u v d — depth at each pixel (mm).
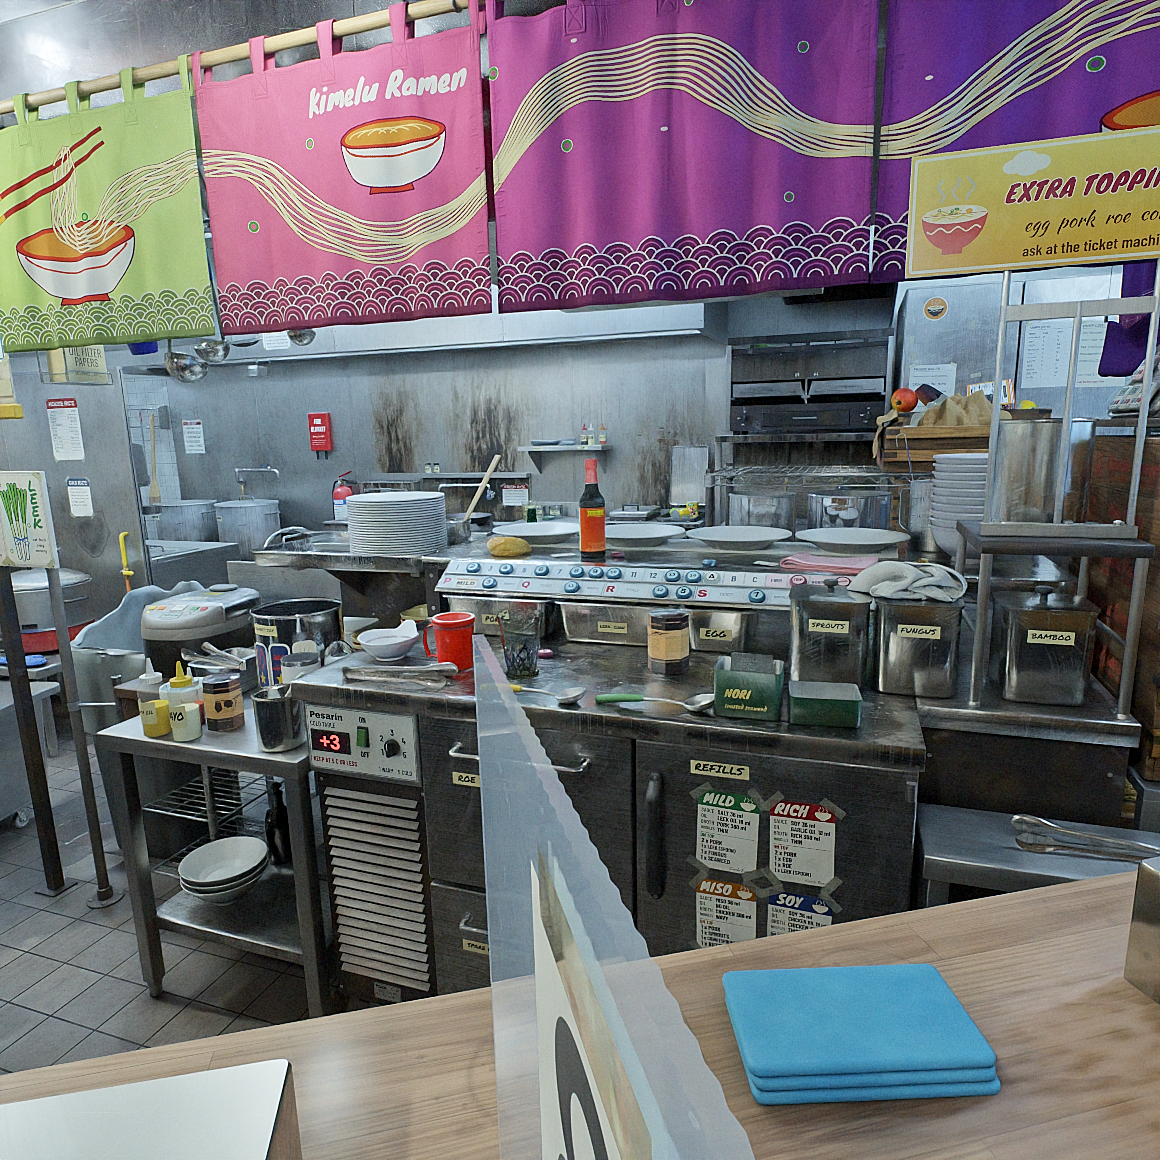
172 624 2094
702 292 1447
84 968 2026
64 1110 255
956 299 3651
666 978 405
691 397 4938
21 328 2030
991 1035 363
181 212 1806
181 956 2065
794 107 1337
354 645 2218
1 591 2184
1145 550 1191
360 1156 309
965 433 2005
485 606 1832
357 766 1563
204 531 6030
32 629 3438
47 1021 1843
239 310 1793
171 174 1795
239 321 1802
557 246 1521
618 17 1407
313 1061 356
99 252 1900
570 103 1455
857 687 1293
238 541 5732
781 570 1713
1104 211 1175
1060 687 1304
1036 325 3564
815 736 1211
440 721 1462
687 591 1695
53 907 2296
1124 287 2892
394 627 2614
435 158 1574
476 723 1435
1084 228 1188
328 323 1708
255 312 1782
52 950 2101
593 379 5130
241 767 1637
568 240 1516
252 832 2707
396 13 1531
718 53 1340
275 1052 362
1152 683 1294
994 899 466
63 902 2319
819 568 1703
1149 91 1156
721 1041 363
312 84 1624
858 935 436
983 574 1278
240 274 1765
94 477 3761
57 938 2151
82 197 1880
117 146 1811
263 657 1890
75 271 1947
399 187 1602
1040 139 1236
